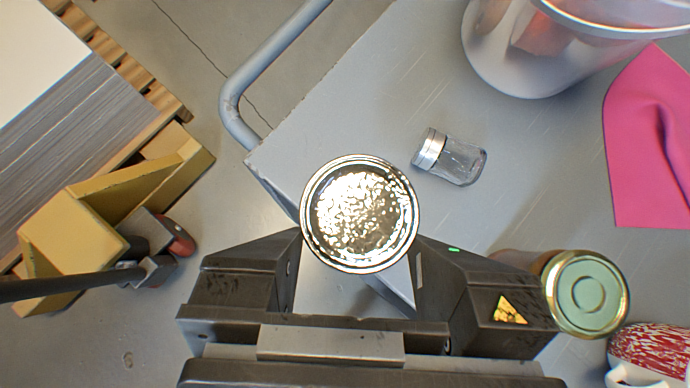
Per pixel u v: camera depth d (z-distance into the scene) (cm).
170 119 115.1
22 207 95.2
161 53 128.8
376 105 41.2
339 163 18.8
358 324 9.8
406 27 43.1
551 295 26.6
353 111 40.9
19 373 109.3
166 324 114.2
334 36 134.2
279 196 53.6
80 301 113.7
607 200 41.1
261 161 39.3
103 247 75.4
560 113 42.5
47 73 76.7
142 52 128.4
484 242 39.4
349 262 18.3
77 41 78.3
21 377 109.1
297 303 117.7
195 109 126.2
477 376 8.8
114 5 130.7
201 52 129.8
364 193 18.8
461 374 8.8
